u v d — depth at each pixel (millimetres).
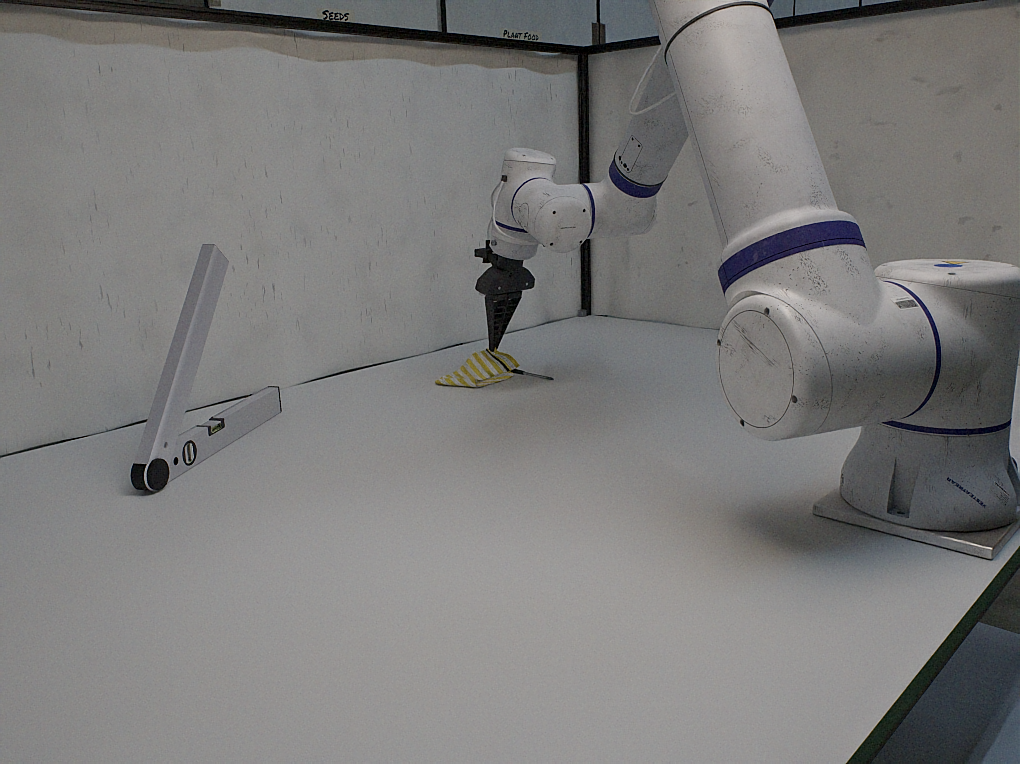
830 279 887
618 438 1369
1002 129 1662
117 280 1498
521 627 829
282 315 1731
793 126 951
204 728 697
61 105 1386
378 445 1379
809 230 900
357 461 1309
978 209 1712
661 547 985
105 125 1446
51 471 1316
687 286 2205
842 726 670
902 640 783
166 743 680
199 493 1203
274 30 1638
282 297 1725
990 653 1745
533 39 2313
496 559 971
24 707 733
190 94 1544
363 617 858
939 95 1727
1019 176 1663
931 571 907
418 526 1067
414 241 1958
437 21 2095
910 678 727
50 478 1286
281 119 1675
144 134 1490
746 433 1369
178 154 1541
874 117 1816
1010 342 939
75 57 1396
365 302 1896
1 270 1364
